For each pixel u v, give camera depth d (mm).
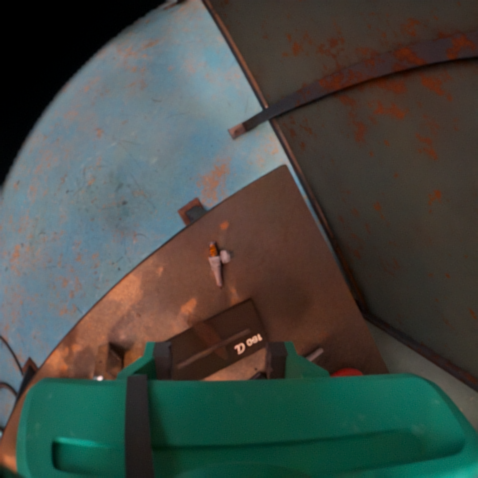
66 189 740
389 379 165
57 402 98
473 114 370
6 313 711
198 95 864
